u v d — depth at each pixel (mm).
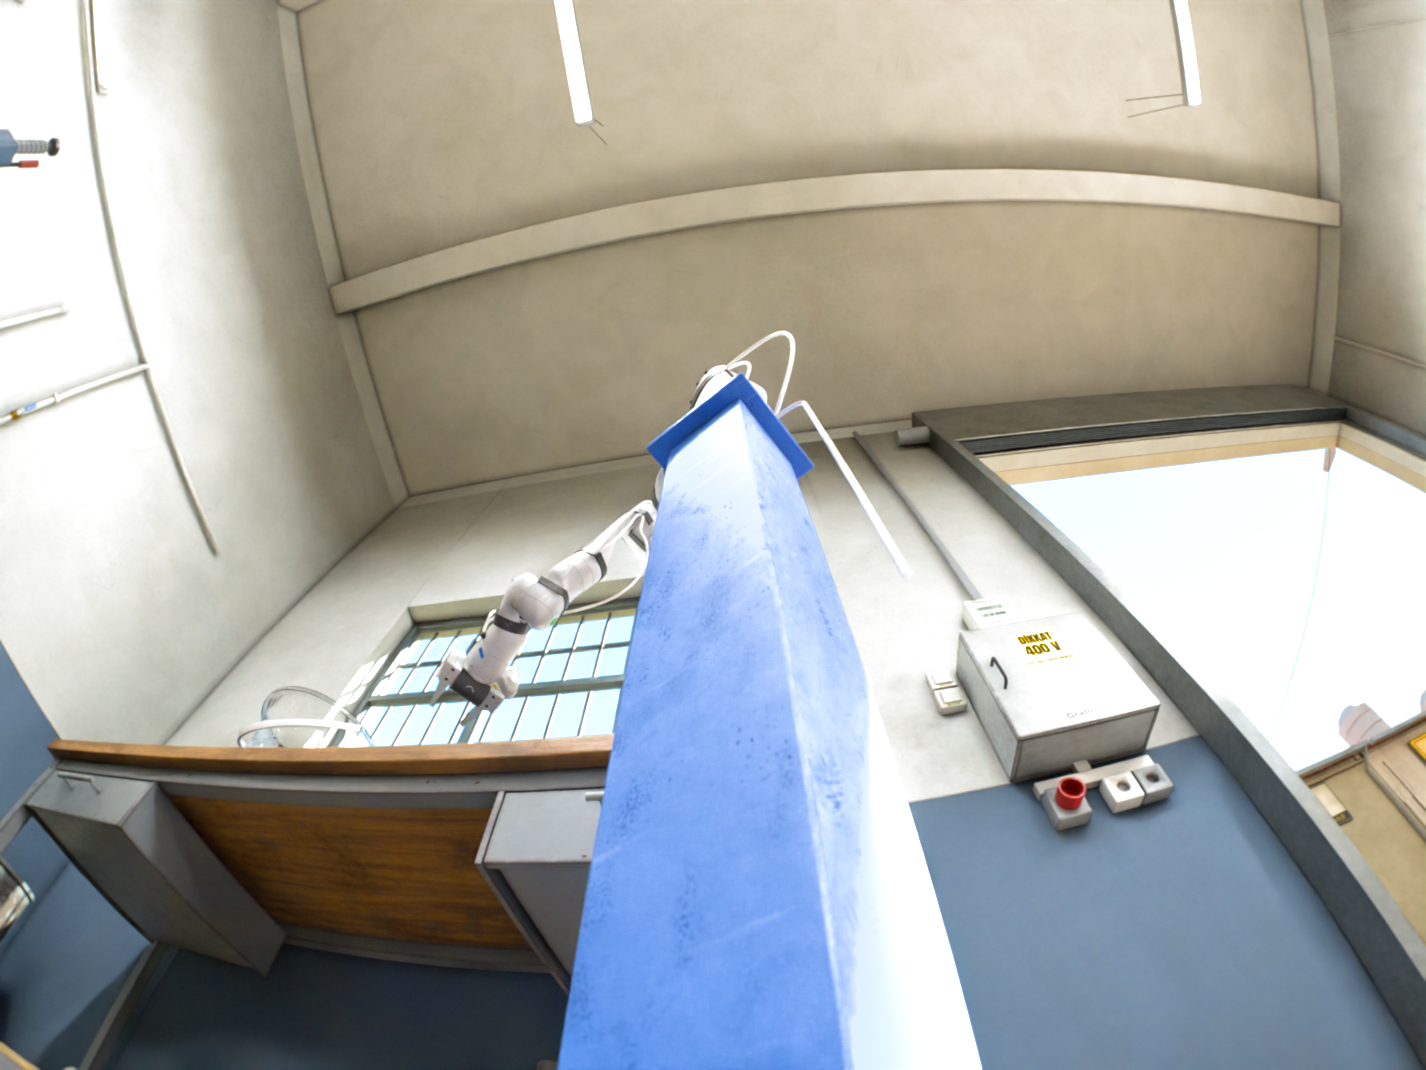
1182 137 3134
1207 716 1313
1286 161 3054
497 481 4460
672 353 4069
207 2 2008
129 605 1953
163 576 2166
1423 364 2548
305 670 2425
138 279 1994
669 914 176
